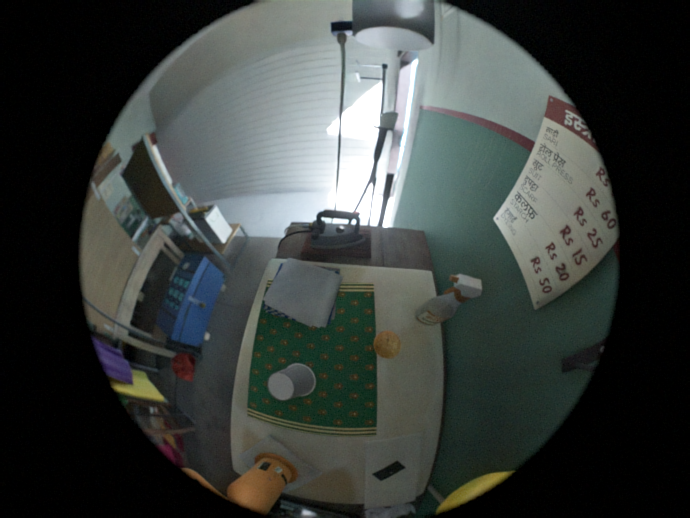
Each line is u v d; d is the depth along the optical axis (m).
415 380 0.304
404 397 0.279
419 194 0.743
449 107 0.330
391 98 1.109
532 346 0.111
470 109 0.234
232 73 0.633
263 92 1.002
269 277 0.481
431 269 0.538
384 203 1.253
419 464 0.133
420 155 0.689
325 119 1.386
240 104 1.059
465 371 0.267
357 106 1.238
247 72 0.701
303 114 1.321
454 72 0.205
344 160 1.839
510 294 0.198
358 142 1.617
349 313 0.419
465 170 0.345
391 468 0.137
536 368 0.083
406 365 0.331
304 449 0.183
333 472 0.136
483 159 0.257
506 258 0.219
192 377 0.697
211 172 1.857
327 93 1.112
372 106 1.222
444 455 0.141
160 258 1.507
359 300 0.442
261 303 0.426
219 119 1.143
